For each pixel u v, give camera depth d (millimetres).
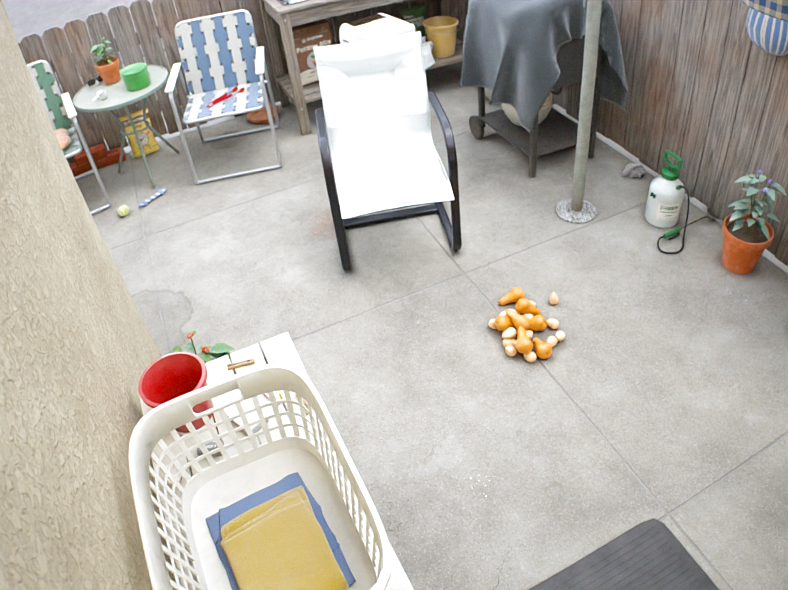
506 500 2055
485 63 3334
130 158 4034
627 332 2589
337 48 2707
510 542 1939
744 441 2141
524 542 1935
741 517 1921
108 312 1676
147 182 3768
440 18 4301
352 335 2678
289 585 1104
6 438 719
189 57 3658
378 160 2824
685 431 2200
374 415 2356
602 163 3583
